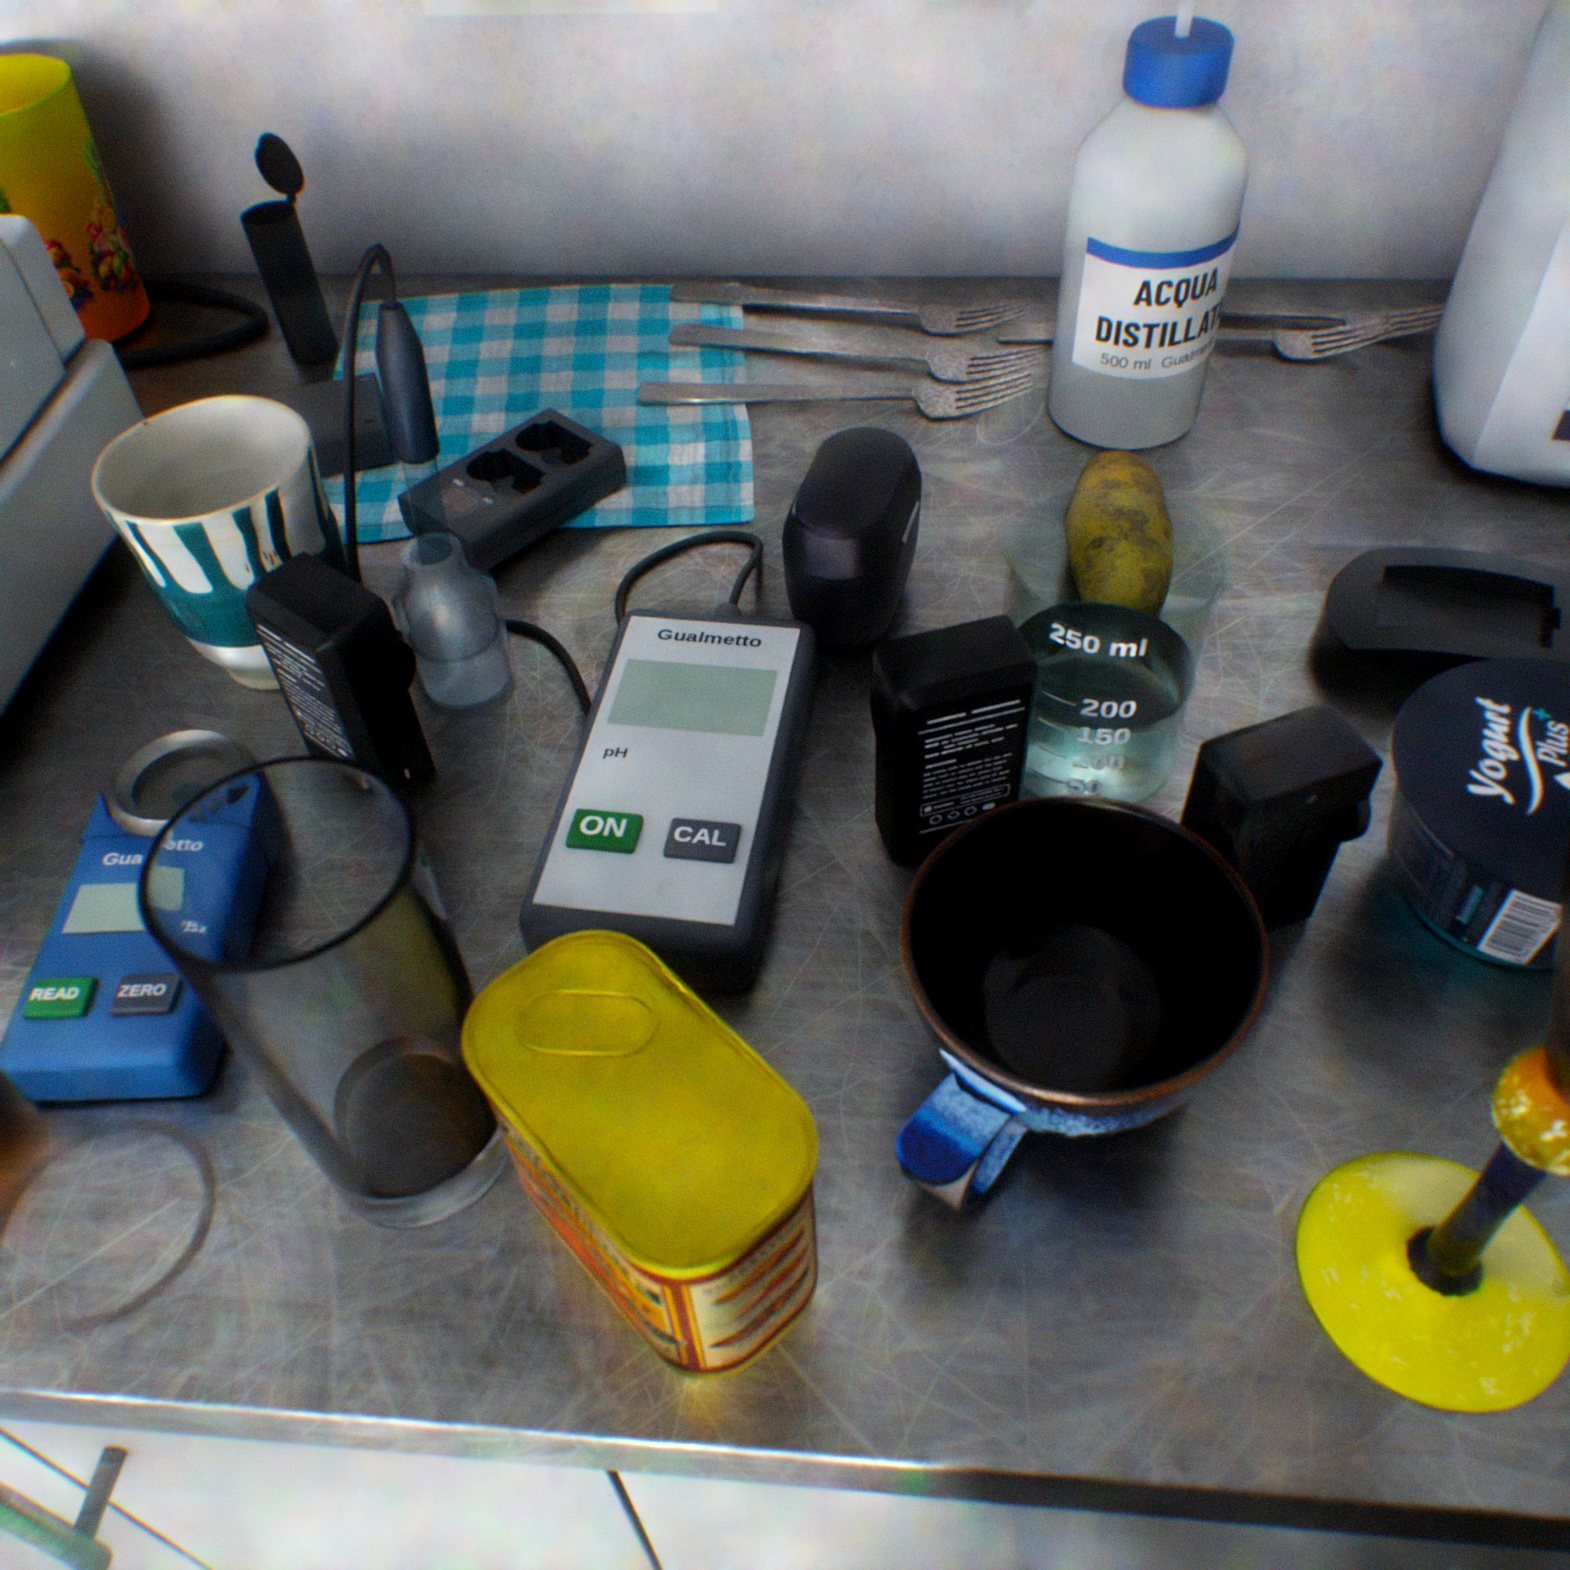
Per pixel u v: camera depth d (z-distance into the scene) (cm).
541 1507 59.5
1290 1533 52.2
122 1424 40.4
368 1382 38.6
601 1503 58.0
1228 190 57.0
